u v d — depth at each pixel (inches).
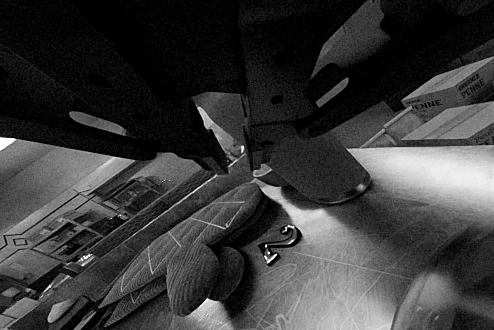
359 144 65.90
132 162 111.61
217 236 6.54
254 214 7.73
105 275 13.67
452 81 29.62
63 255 119.05
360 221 4.56
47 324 13.53
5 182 106.88
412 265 3.09
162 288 7.42
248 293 4.81
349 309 3.11
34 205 112.92
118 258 13.60
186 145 2.06
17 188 108.89
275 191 9.76
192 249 6.63
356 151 7.92
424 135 23.90
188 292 4.34
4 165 93.88
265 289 4.57
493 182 3.42
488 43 47.87
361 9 60.01
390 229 3.88
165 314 6.33
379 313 2.82
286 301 3.95
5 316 26.04
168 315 6.17
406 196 4.35
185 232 8.90
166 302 6.96
